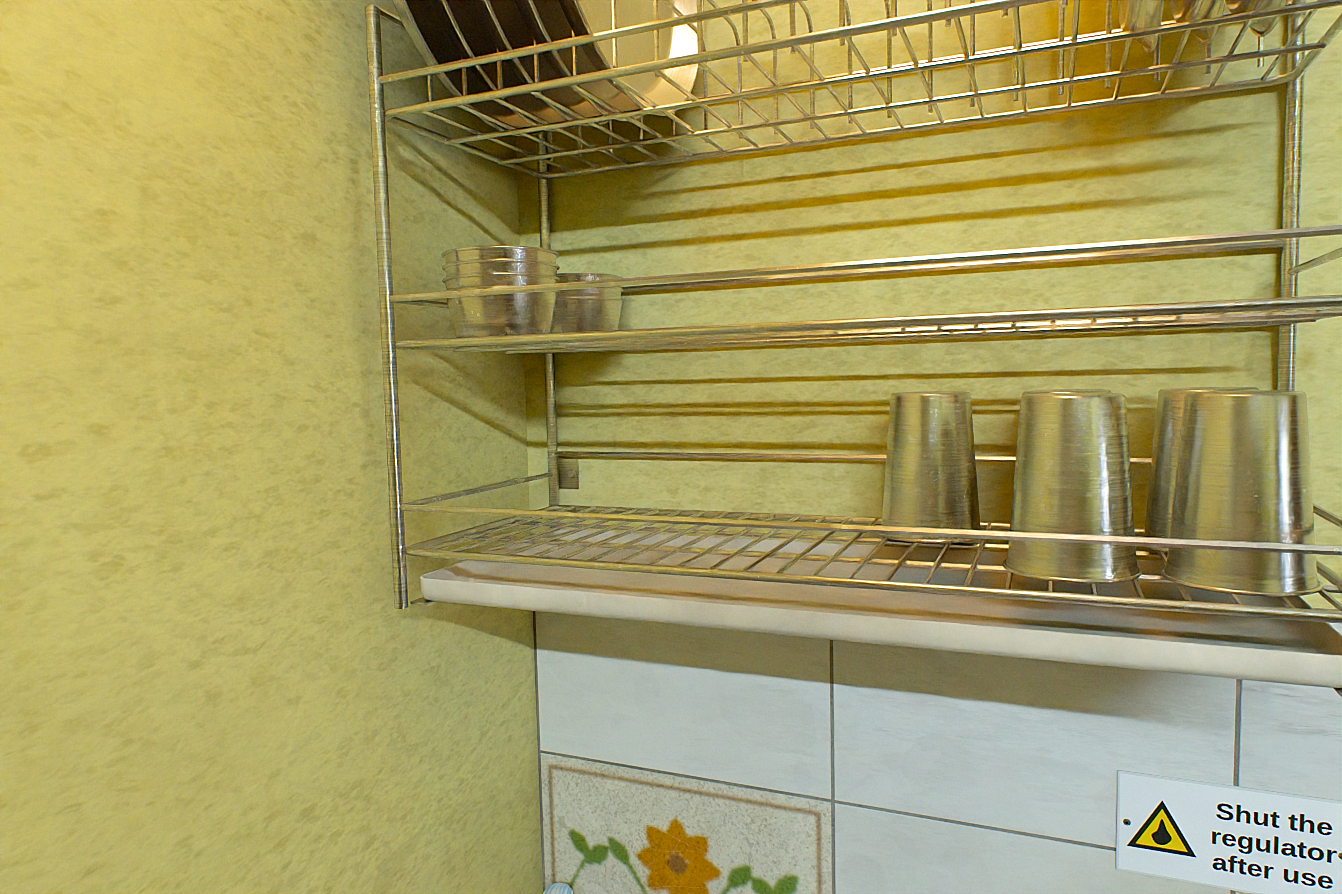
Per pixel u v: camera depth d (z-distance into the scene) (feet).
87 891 1.576
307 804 2.043
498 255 2.076
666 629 2.732
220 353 1.818
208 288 1.791
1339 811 2.064
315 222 2.049
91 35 1.568
